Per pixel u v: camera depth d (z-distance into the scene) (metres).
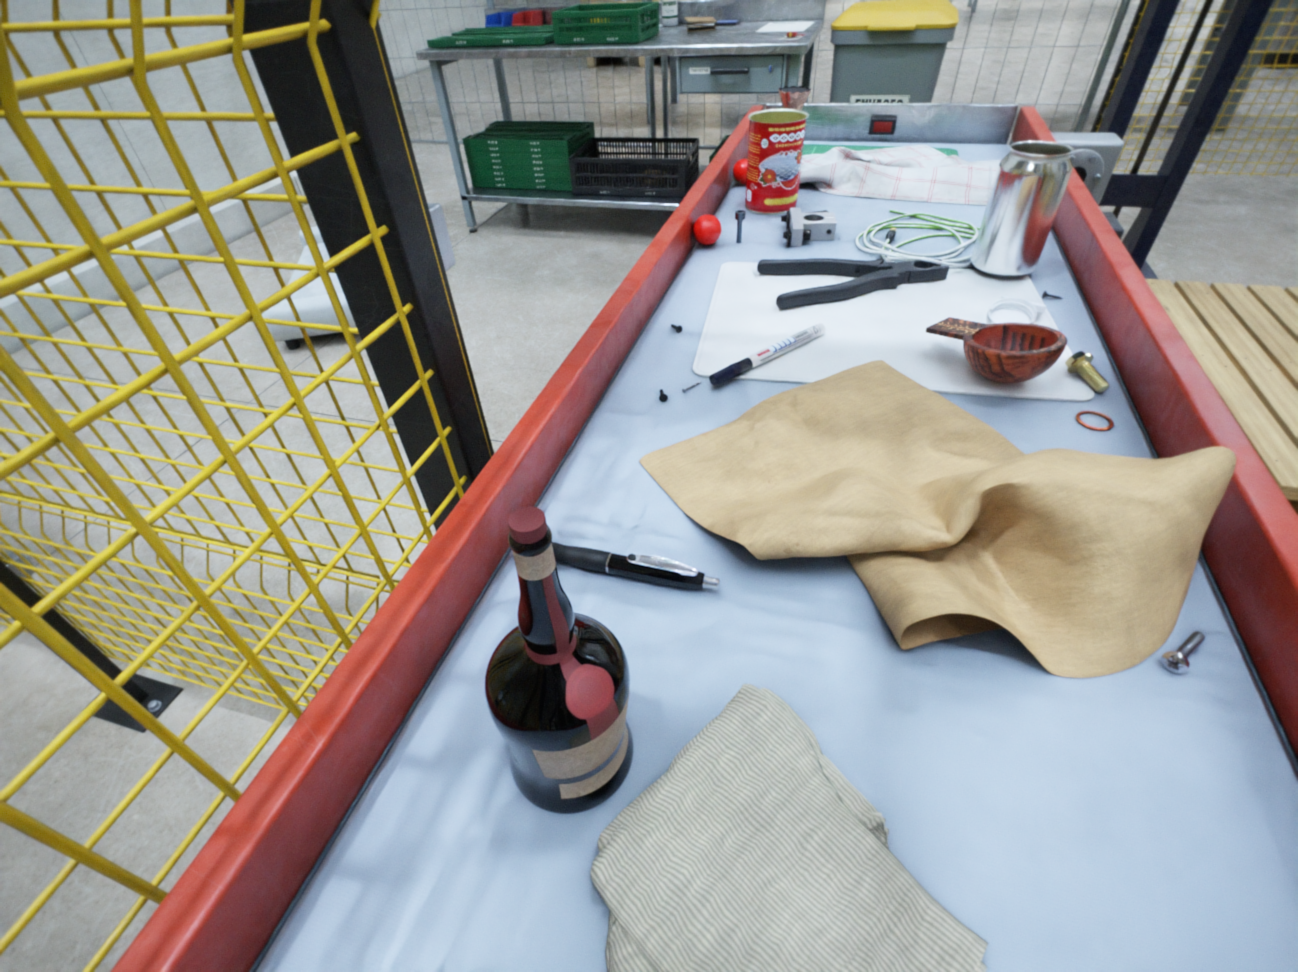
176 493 0.281
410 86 7.137
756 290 0.693
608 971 0.250
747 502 0.434
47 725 1.384
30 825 0.239
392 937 0.264
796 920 0.249
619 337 0.584
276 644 1.512
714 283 0.717
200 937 0.232
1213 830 0.277
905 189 0.910
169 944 0.227
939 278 0.683
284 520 0.340
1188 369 0.461
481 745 0.324
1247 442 0.398
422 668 0.349
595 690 0.252
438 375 0.449
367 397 2.311
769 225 0.841
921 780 0.299
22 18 2.649
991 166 0.917
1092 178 1.018
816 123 1.152
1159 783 0.292
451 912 0.269
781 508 0.402
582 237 3.384
